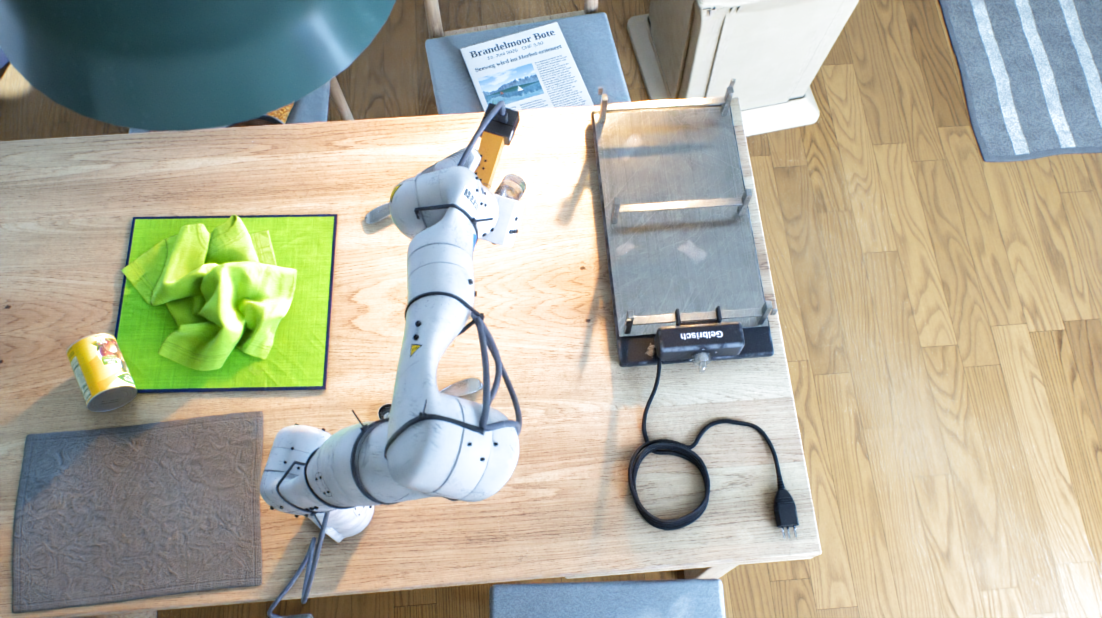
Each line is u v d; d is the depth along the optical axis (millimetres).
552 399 1567
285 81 734
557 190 1712
